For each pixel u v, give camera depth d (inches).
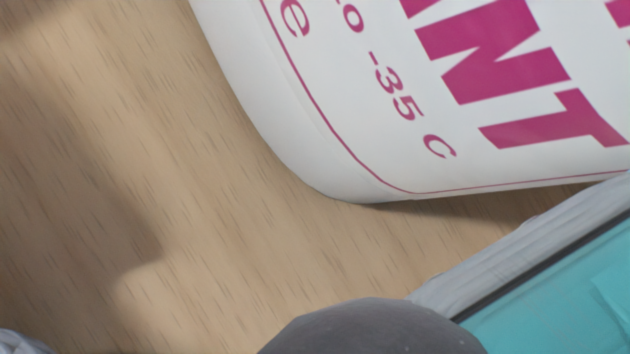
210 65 11.18
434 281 3.81
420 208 11.87
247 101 10.86
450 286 3.74
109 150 10.81
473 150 8.55
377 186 10.20
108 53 10.85
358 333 3.50
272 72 10.17
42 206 10.57
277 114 10.52
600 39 6.74
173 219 10.98
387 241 11.73
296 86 9.92
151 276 10.88
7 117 10.51
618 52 6.69
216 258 11.10
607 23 6.62
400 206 11.80
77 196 10.68
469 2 7.49
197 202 11.07
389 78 8.71
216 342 11.06
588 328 3.71
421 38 8.11
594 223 3.94
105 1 10.87
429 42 8.06
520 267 3.80
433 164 9.14
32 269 10.51
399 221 11.78
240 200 11.22
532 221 4.06
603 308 3.77
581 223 3.94
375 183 10.14
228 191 11.18
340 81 9.29
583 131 7.46
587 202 4.01
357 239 11.61
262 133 11.01
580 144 7.61
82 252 10.67
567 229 3.92
